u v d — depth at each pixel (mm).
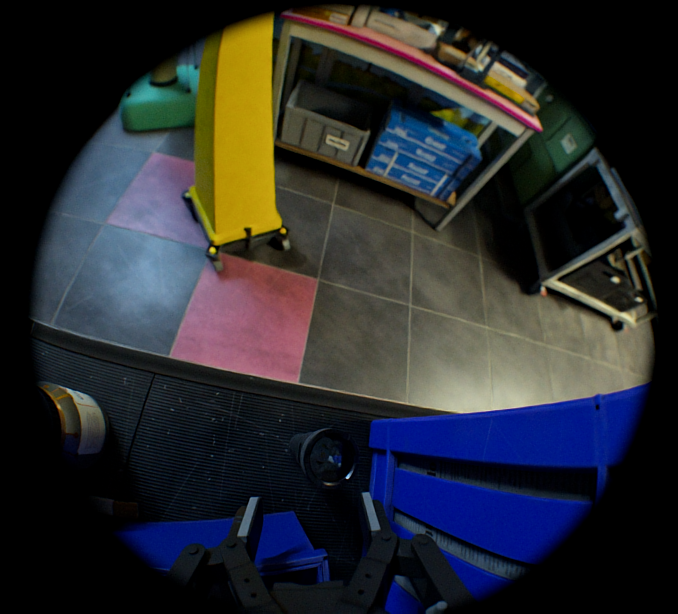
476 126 1392
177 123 1372
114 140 1240
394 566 125
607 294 1629
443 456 200
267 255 1271
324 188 1535
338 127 1210
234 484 278
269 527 237
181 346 1018
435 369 1326
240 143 793
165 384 292
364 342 1261
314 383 1124
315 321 1224
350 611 84
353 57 1172
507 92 969
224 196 930
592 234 1759
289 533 221
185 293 1093
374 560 112
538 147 1844
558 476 132
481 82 934
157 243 1129
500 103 952
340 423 336
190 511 255
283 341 1148
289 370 1112
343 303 1302
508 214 1981
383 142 1274
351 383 1172
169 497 254
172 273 1105
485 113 1019
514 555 127
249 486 282
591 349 1802
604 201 1618
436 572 107
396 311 1379
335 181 1582
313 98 1329
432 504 207
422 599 109
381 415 356
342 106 1353
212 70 595
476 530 159
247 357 1080
